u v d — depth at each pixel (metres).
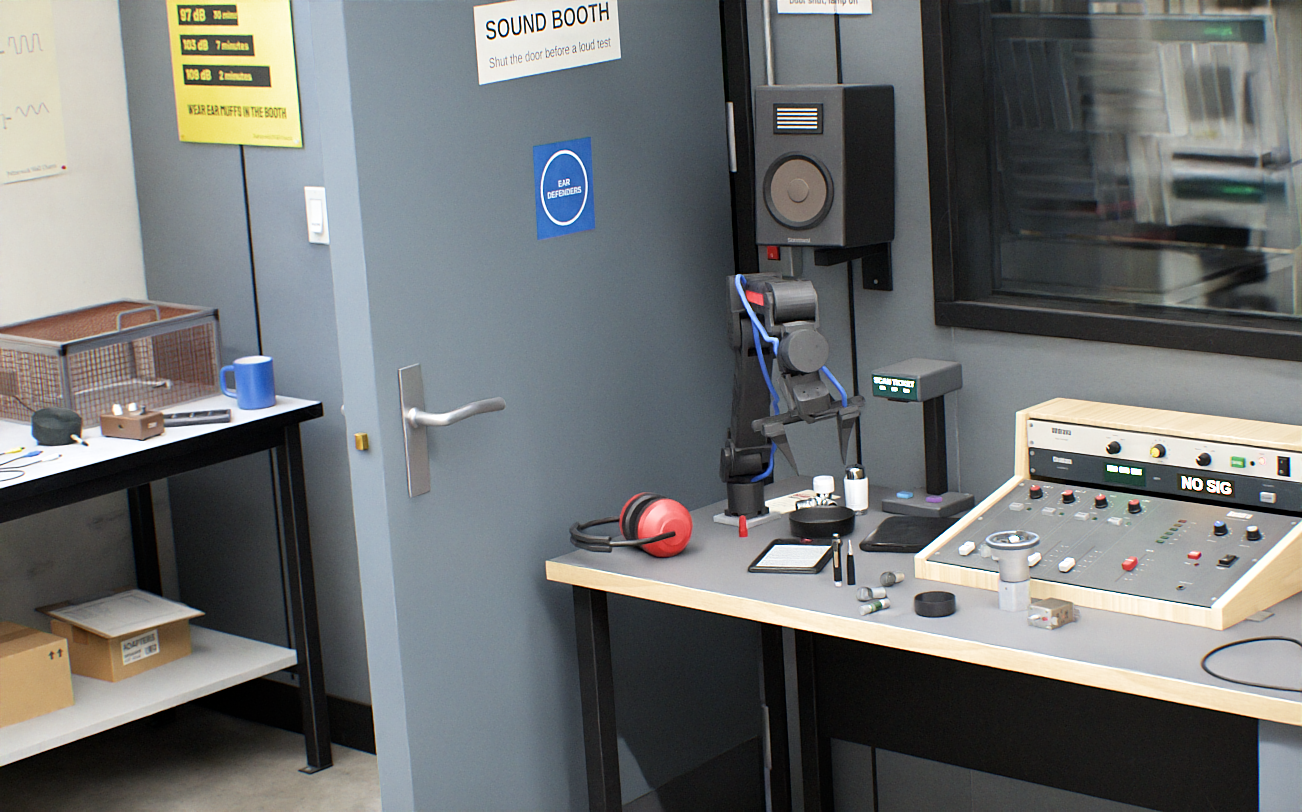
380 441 4.144
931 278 4.582
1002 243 7.988
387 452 4.158
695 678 4.855
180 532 6.156
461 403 4.287
